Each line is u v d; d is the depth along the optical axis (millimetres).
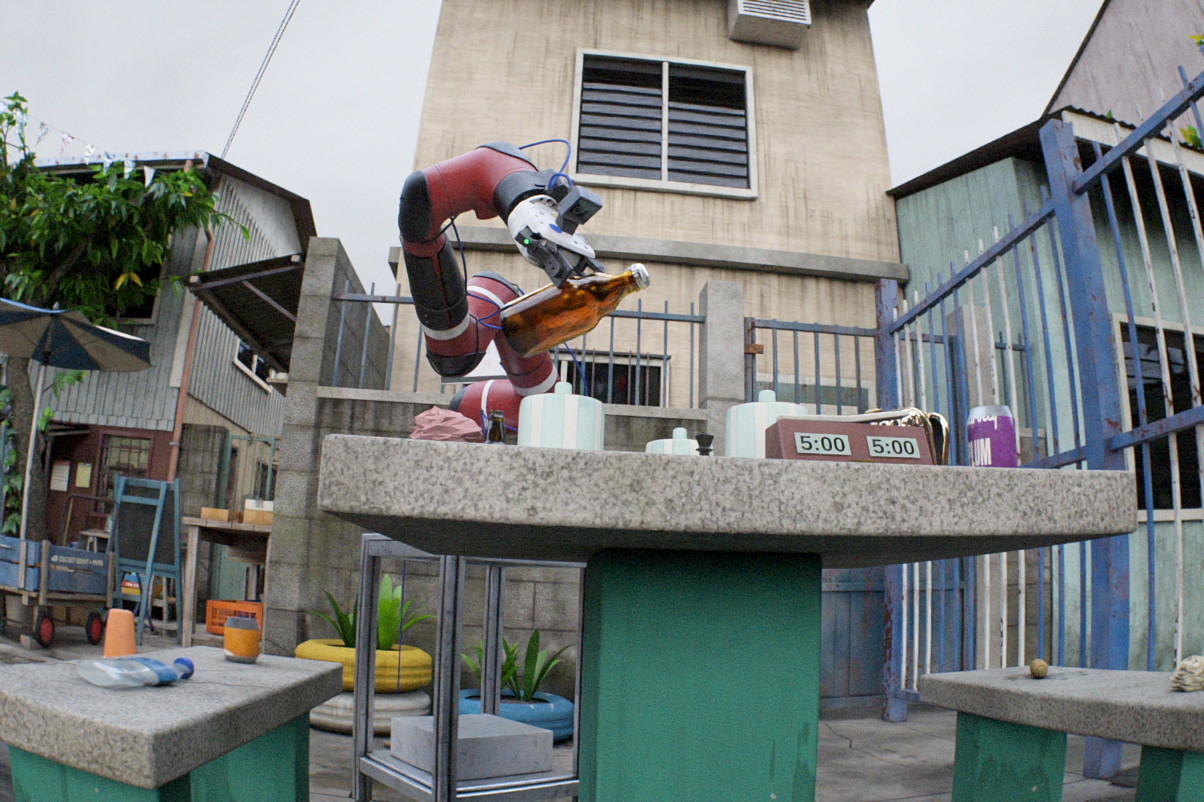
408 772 1668
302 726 1239
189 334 7421
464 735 1695
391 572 3403
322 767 2148
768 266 5612
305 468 3467
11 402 5820
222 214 6797
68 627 4445
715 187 5749
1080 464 2290
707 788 903
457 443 695
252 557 4027
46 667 775
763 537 739
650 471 705
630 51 6039
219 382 8423
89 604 3940
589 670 1062
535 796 1671
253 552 4034
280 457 3465
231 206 8341
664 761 907
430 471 684
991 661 3577
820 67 6211
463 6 5995
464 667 3340
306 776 1244
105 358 4833
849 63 6260
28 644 3142
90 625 3869
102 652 3689
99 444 7129
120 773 582
